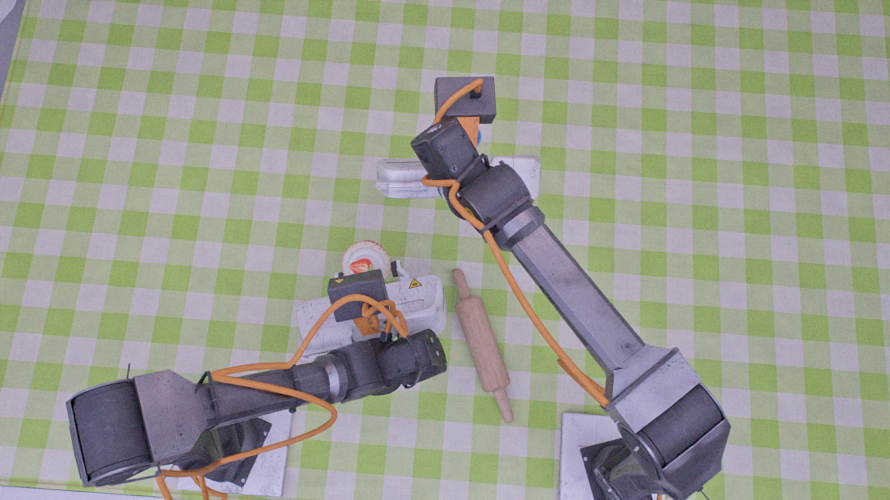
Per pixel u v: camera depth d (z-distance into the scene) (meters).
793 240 1.206
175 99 1.260
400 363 0.909
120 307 1.166
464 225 1.207
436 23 1.304
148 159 1.231
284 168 1.230
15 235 1.195
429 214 1.211
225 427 0.970
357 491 1.097
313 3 1.312
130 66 1.276
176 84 1.268
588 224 1.209
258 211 1.210
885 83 1.281
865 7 1.320
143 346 1.150
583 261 1.193
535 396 1.136
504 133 1.250
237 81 1.271
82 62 1.277
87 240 1.194
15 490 1.096
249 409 0.766
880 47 1.299
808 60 1.292
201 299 1.171
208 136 1.243
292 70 1.277
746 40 1.301
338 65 1.280
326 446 1.114
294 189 1.220
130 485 1.097
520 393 1.137
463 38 1.297
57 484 1.096
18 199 1.211
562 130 1.253
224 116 1.253
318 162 1.233
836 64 1.290
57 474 1.100
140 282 1.177
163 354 1.147
